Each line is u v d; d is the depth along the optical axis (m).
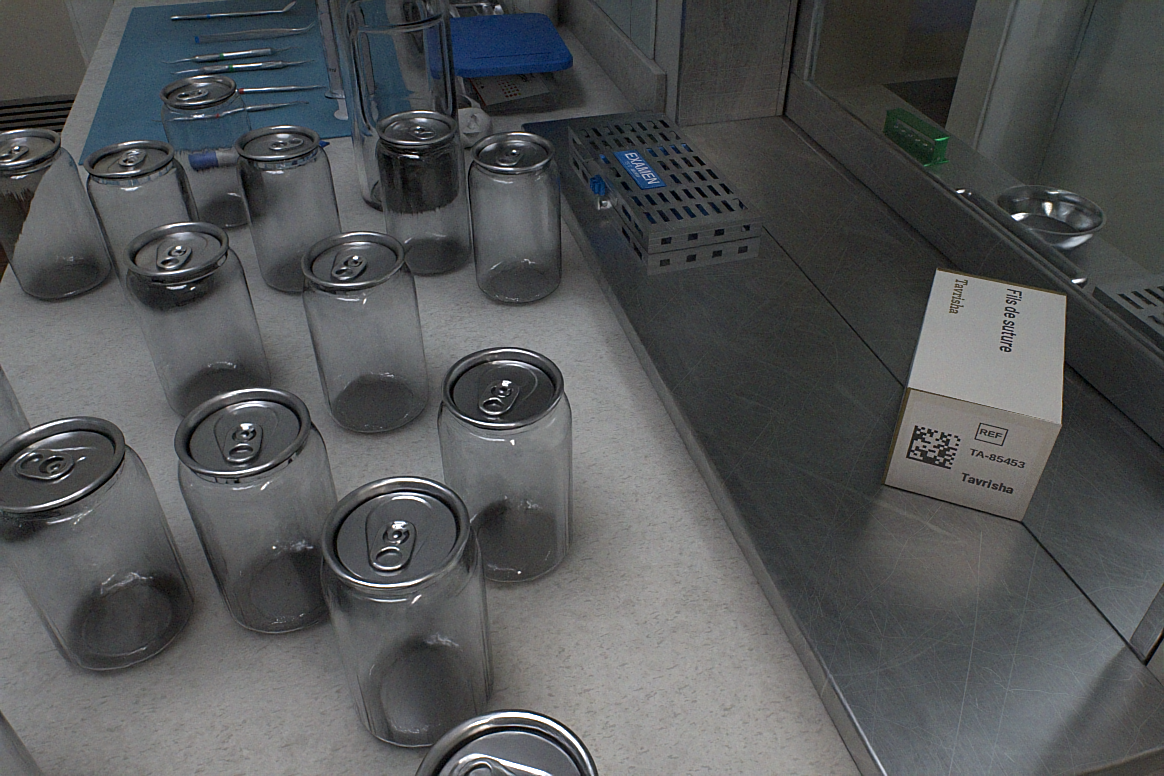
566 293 0.717
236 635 0.468
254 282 0.729
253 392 0.442
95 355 0.653
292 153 0.650
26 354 0.654
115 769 0.412
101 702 0.438
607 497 0.544
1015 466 0.483
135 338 0.669
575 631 0.470
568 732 0.302
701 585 0.493
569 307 0.701
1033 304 0.543
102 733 0.425
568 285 0.726
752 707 0.436
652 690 0.443
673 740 0.423
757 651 0.461
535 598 0.486
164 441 0.582
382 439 0.584
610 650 0.461
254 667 0.453
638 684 0.446
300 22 1.226
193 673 0.450
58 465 0.407
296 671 0.451
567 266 0.748
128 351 0.657
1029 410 0.467
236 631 0.470
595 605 0.483
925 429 0.492
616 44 1.028
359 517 0.384
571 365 0.645
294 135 0.688
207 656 0.458
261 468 0.402
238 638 0.466
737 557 0.508
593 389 0.624
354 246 0.558
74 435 0.424
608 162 0.787
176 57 1.121
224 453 0.413
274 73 1.079
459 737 0.304
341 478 0.557
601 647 0.463
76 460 0.411
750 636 0.468
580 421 0.598
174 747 0.420
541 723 0.306
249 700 0.439
